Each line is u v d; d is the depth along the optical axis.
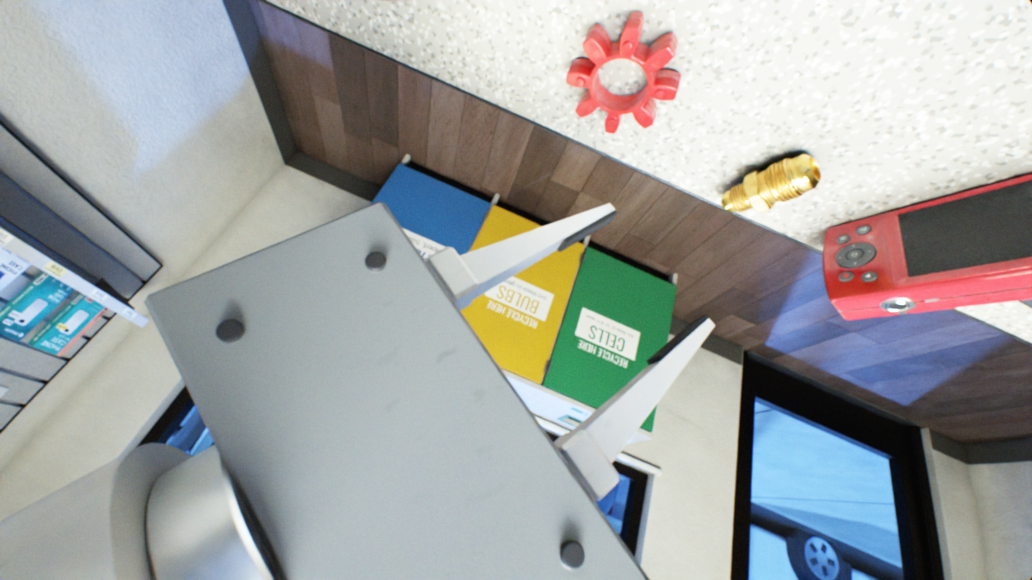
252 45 1.428
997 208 0.184
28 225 1.001
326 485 0.093
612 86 0.216
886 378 1.810
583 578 0.098
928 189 0.204
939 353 1.573
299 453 0.094
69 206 1.070
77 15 0.936
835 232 0.235
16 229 0.989
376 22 0.233
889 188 0.210
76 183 1.081
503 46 0.218
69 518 0.077
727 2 0.170
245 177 1.675
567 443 0.126
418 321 0.115
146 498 0.089
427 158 1.668
